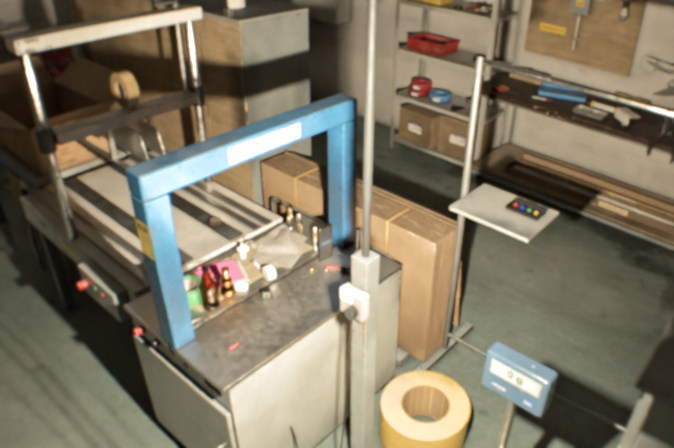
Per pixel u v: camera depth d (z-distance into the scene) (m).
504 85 3.985
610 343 3.055
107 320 2.979
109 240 2.409
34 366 2.664
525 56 4.309
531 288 3.436
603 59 3.927
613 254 3.799
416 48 4.512
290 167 2.967
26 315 2.962
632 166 4.121
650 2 3.599
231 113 2.961
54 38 2.009
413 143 4.853
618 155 4.157
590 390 2.761
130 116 2.386
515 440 2.491
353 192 2.343
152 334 2.023
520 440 2.492
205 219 2.573
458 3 4.345
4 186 4.125
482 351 2.774
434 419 2.570
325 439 2.443
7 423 2.372
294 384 2.050
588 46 3.957
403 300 2.712
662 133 1.828
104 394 2.558
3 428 2.348
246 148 1.803
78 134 2.230
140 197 1.579
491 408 2.640
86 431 2.378
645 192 4.029
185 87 2.587
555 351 2.984
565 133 4.356
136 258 2.303
